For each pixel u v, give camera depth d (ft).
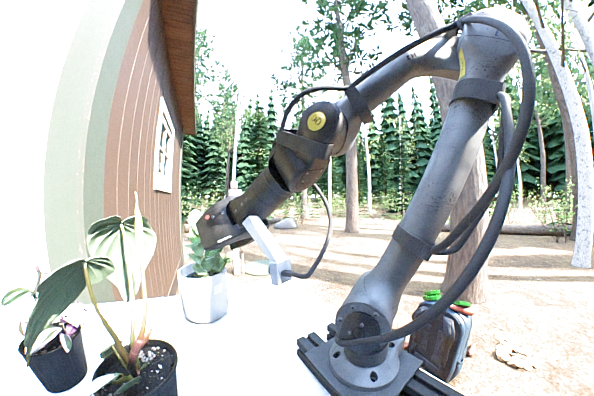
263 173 0.902
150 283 3.055
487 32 0.320
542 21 3.886
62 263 1.037
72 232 1.106
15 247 0.811
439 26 4.525
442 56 0.496
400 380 0.543
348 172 17.927
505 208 0.220
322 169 0.850
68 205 1.091
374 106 0.666
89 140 1.210
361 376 0.560
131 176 2.432
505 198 0.223
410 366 0.603
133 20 1.467
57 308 0.337
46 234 0.968
